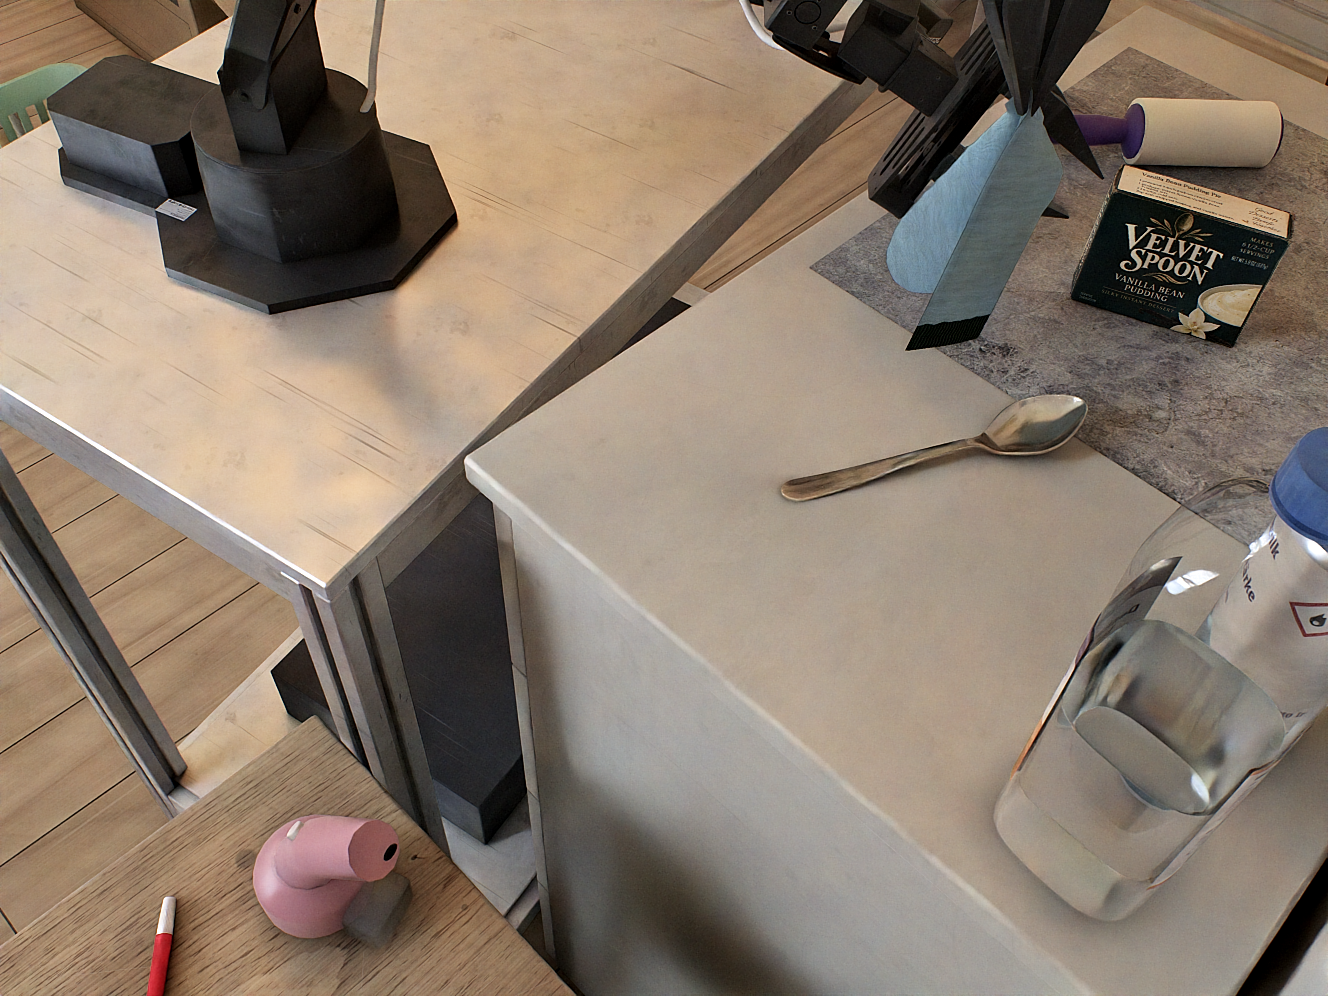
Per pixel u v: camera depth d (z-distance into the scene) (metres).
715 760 0.714
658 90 1.009
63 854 1.525
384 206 0.867
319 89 0.841
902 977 0.692
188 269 0.833
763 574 0.672
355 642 0.743
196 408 0.765
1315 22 2.210
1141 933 0.554
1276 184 0.919
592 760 0.877
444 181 0.921
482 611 1.481
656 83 1.016
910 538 0.692
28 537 1.079
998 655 0.645
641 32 1.065
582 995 1.444
